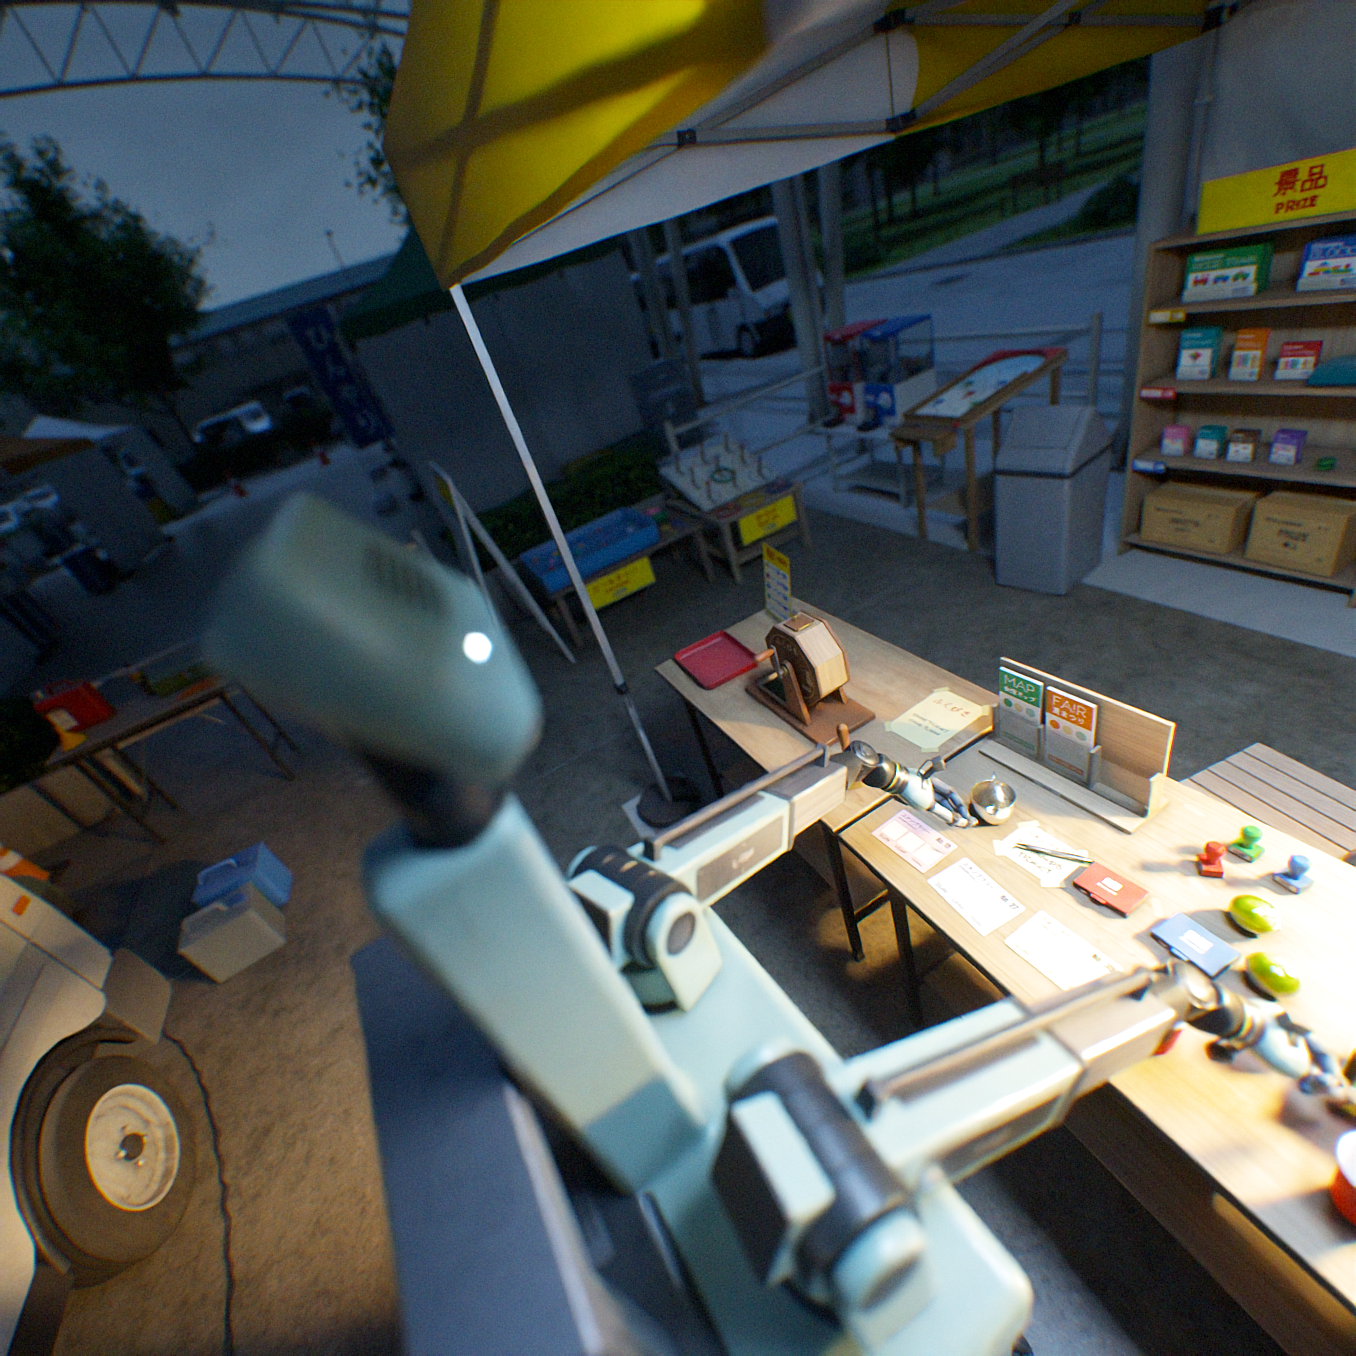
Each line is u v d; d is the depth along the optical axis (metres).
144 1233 1.697
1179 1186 1.186
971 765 1.495
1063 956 1.096
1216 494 2.822
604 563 3.927
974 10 1.970
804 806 0.999
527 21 0.661
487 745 0.298
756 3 0.413
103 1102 1.813
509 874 0.424
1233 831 1.189
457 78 0.898
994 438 3.911
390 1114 0.515
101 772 4.073
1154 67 2.986
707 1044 0.751
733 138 1.778
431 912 0.404
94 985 1.973
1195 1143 0.859
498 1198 0.444
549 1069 0.512
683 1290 0.574
